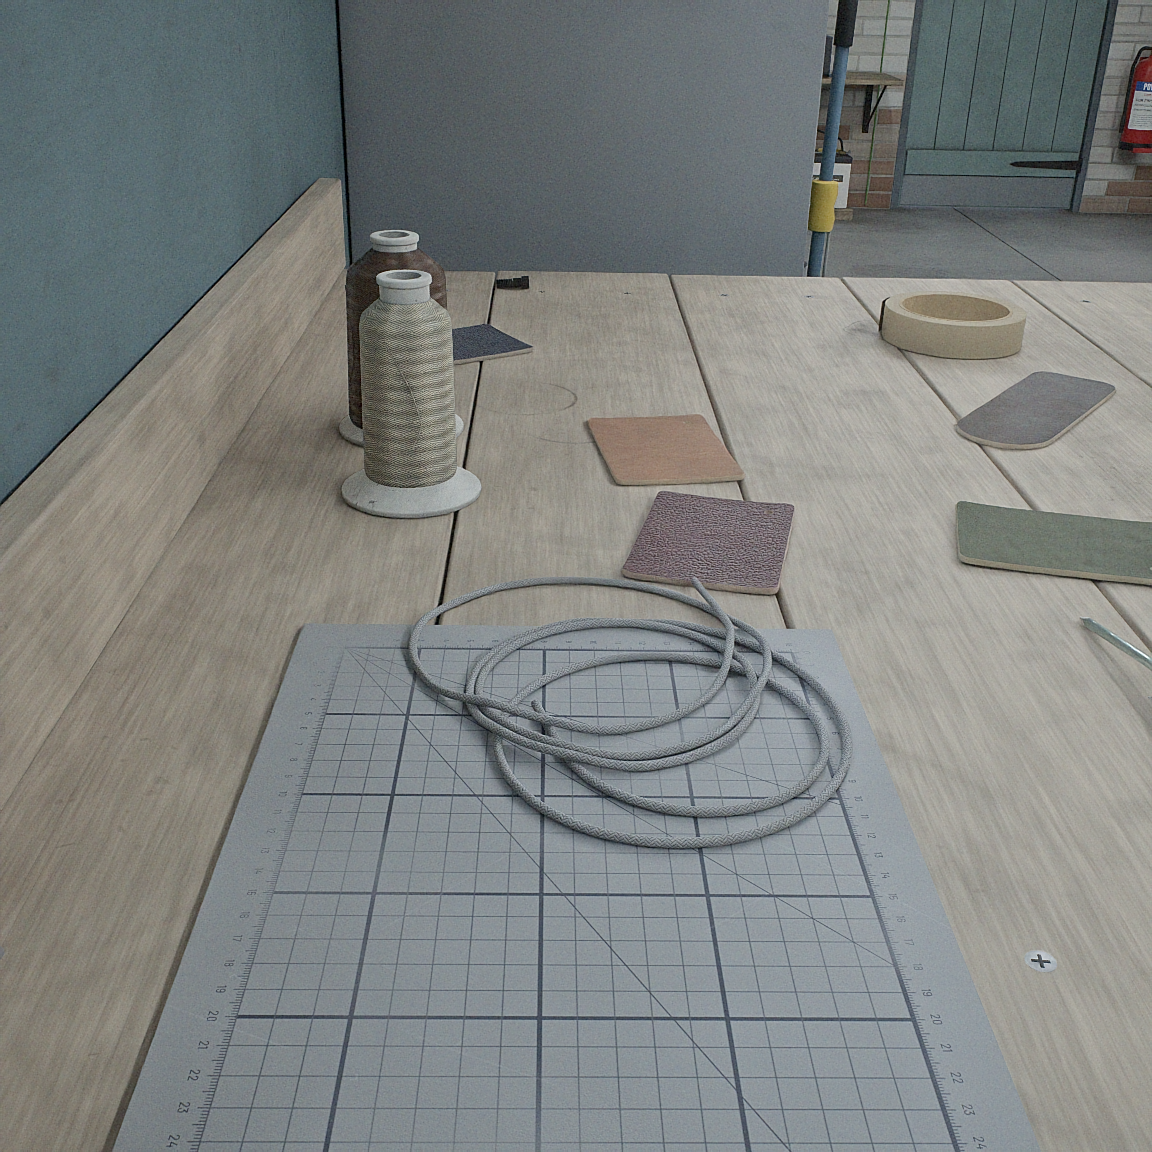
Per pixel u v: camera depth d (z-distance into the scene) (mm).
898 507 674
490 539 627
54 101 524
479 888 394
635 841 413
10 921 380
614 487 690
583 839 417
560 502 670
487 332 942
